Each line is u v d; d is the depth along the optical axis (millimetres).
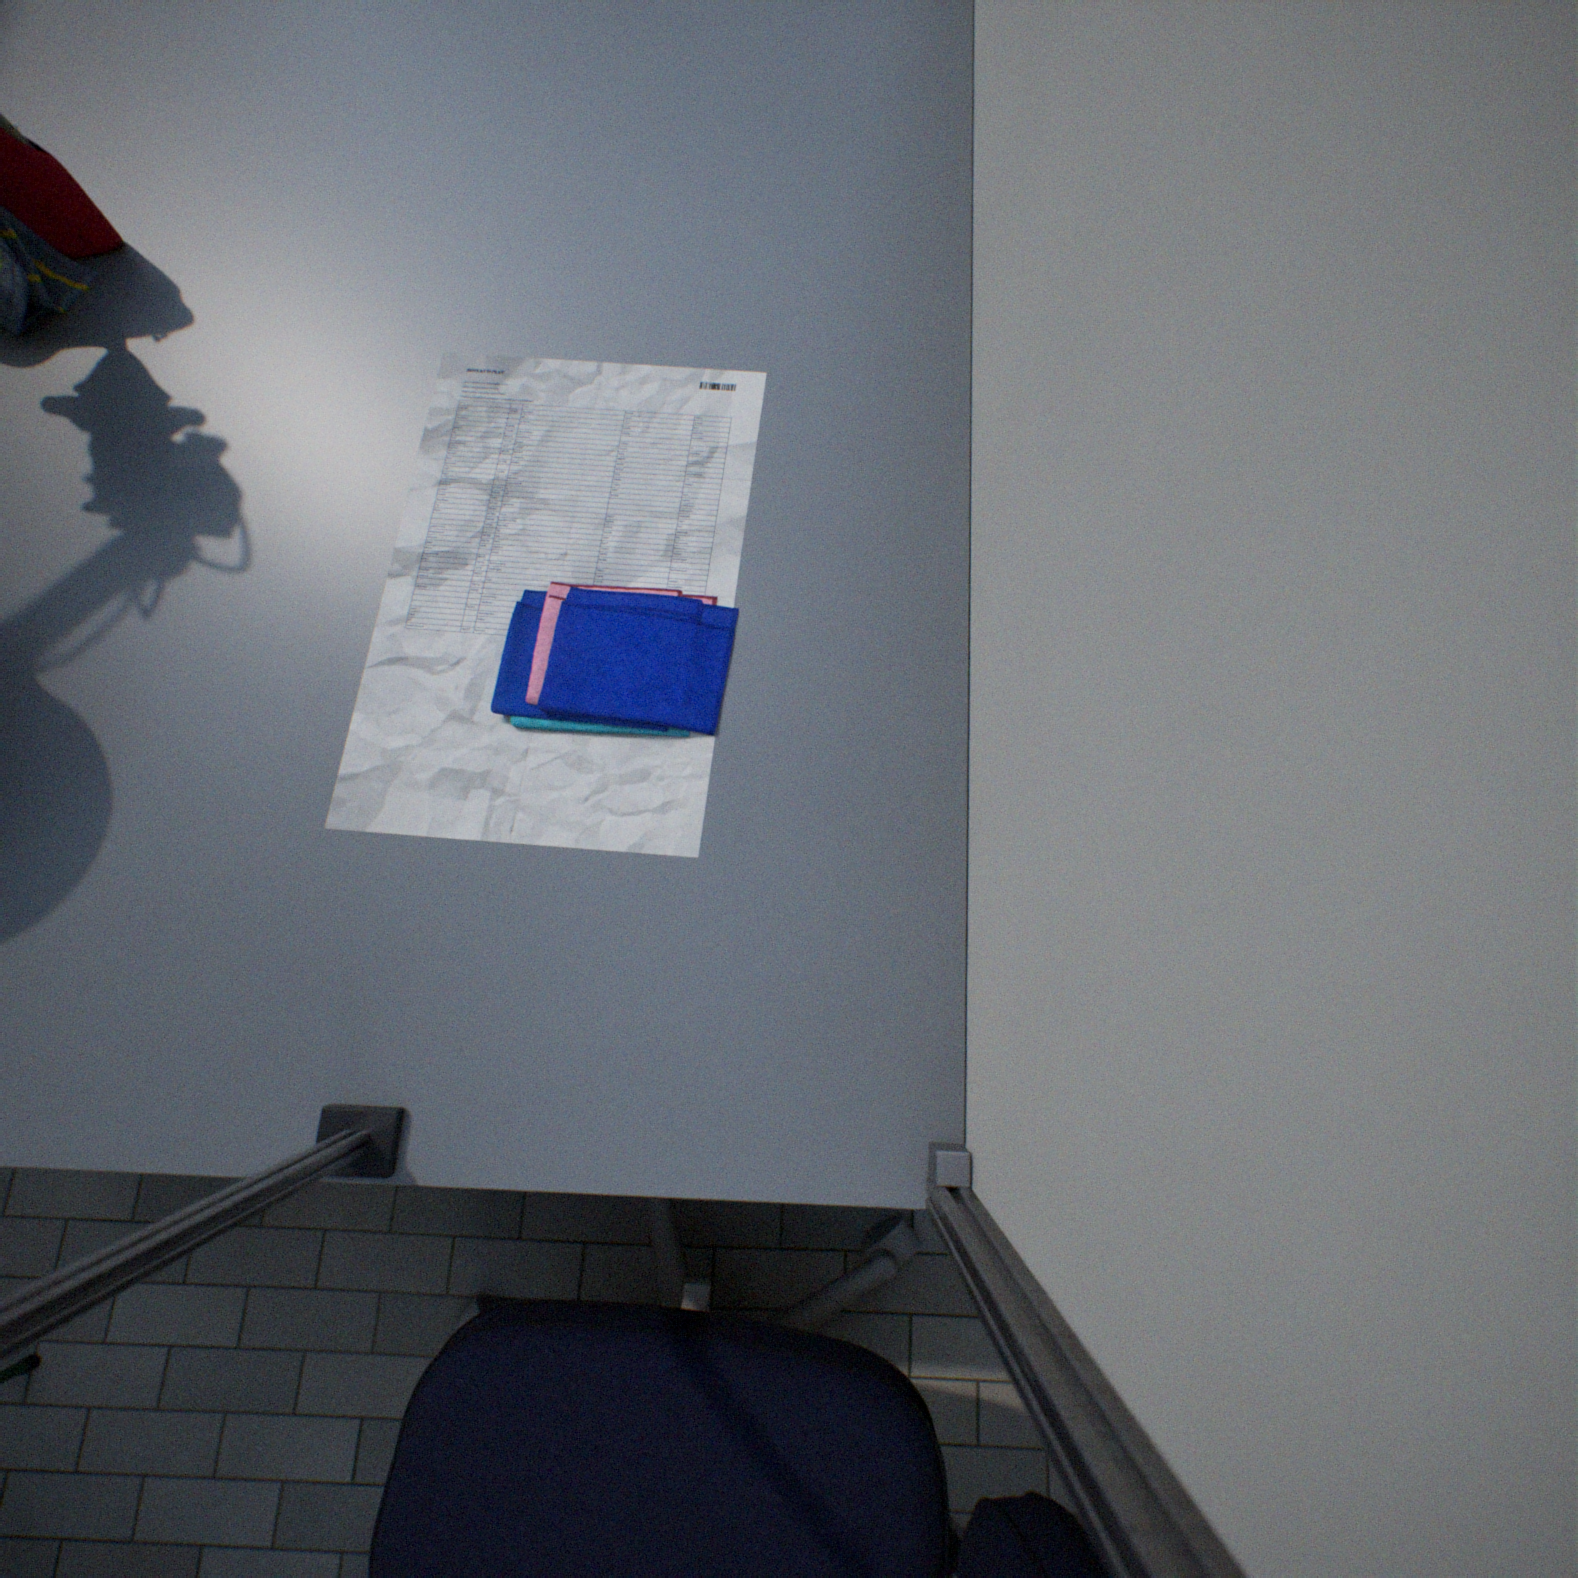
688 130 883
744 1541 760
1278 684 266
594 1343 818
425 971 680
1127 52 436
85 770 722
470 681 738
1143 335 393
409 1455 792
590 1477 773
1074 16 536
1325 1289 227
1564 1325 159
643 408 803
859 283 836
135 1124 654
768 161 872
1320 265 257
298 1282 1298
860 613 752
